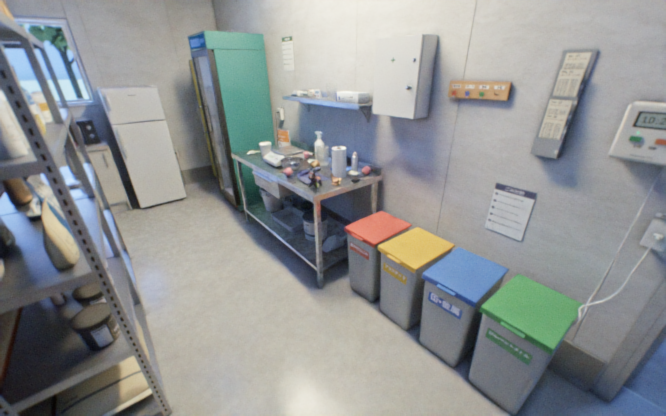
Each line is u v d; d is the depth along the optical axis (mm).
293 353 1860
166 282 2502
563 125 1341
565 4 1250
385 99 1968
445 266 1720
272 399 1602
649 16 1081
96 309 1298
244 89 3188
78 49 3386
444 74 1757
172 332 2022
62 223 1241
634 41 1128
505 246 1771
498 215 1746
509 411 1510
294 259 2781
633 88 1166
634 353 1409
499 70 1520
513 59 1457
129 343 1268
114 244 1905
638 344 1387
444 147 1899
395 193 2365
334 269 2634
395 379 1696
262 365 1787
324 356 1838
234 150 3354
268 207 3238
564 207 1471
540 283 1673
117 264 1852
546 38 1333
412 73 1750
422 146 2030
